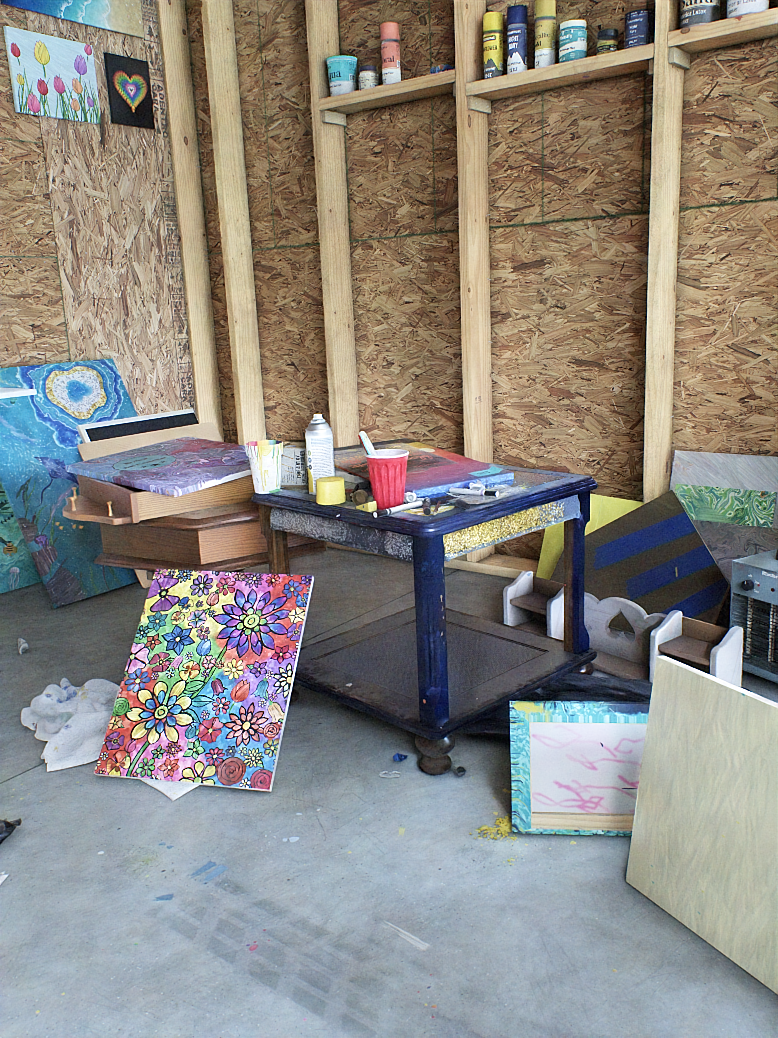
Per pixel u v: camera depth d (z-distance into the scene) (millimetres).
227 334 4170
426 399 3578
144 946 1509
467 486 2171
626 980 1389
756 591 2337
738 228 2761
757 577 2328
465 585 3285
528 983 1391
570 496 2164
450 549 1913
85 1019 1363
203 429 3942
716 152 2755
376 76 3324
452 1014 1338
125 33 3694
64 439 3496
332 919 1550
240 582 2222
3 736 2277
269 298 3968
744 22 2516
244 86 3805
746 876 1394
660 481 2977
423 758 2010
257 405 4090
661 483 2986
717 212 2788
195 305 4110
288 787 1974
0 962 1491
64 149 3553
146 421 3759
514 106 3110
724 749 1429
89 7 3558
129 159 3785
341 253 3610
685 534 2777
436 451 2447
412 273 3496
